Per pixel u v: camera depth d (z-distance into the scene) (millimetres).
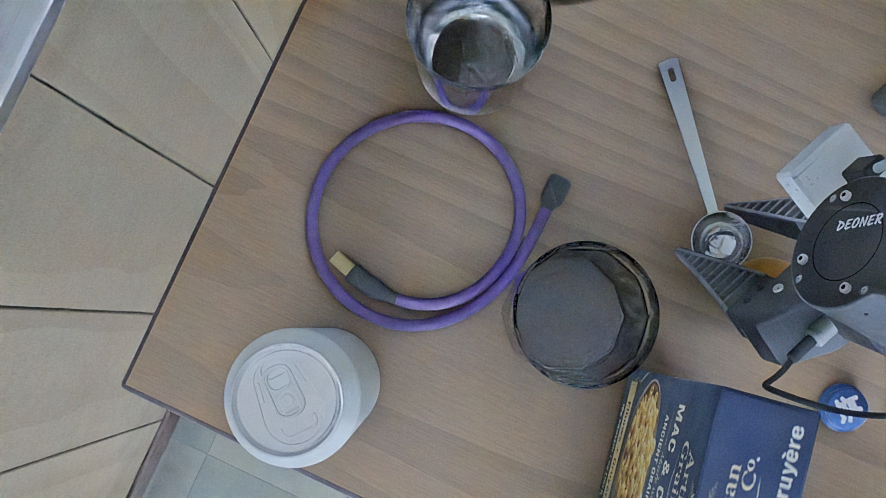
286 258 639
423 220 640
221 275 638
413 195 641
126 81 713
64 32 595
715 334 633
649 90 644
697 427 441
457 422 630
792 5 647
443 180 641
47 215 683
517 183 633
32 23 428
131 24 679
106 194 769
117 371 998
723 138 641
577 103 644
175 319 637
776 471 420
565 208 639
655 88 644
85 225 755
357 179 642
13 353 730
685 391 477
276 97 646
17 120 587
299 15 650
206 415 632
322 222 640
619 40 647
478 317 635
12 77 418
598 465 628
